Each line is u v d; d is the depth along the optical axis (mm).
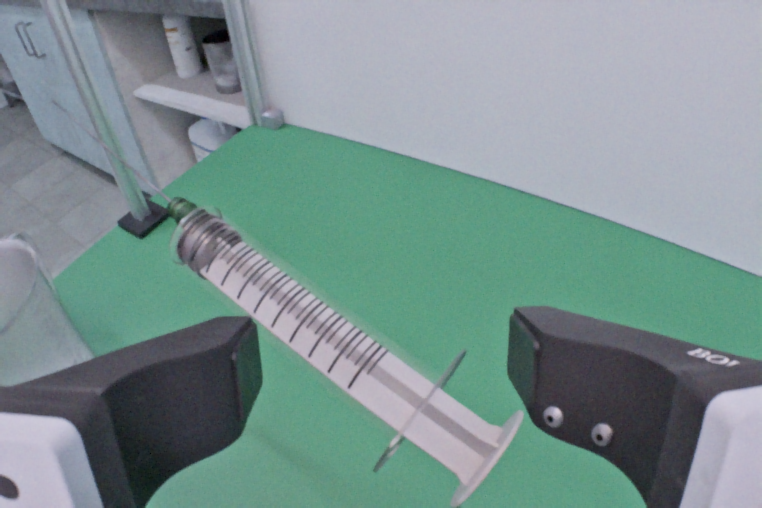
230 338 93
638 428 76
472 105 621
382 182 698
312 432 439
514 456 412
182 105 1304
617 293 533
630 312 513
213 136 1569
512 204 650
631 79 484
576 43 492
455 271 571
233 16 697
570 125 564
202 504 391
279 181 714
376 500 392
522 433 427
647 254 573
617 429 81
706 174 500
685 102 464
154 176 1647
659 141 511
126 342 520
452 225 626
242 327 102
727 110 441
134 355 82
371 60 656
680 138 493
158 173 1645
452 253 592
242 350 97
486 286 552
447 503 387
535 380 95
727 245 538
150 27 1376
